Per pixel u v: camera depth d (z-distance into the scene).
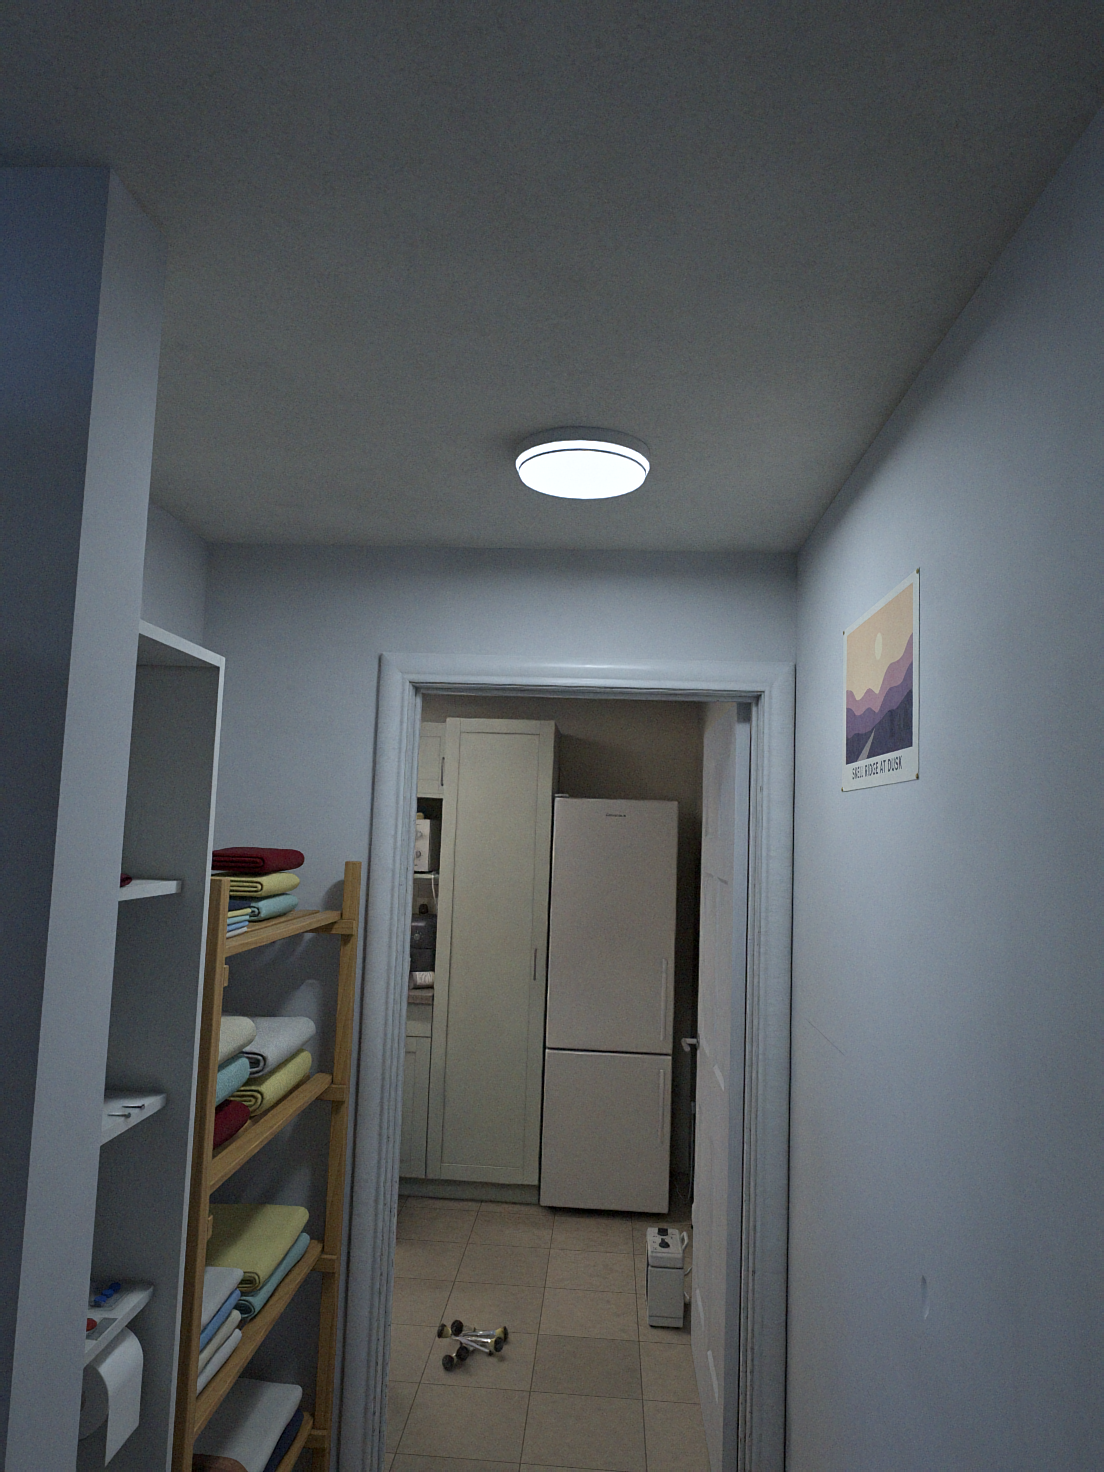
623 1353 3.109
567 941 4.286
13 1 0.844
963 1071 1.191
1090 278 0.929
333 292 1.290
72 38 0.882
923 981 1.350
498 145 1.000
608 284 1.247
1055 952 0.958
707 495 2.009
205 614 2.476
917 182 1.033
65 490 1.024
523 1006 4.348
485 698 5.068
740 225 1.117
